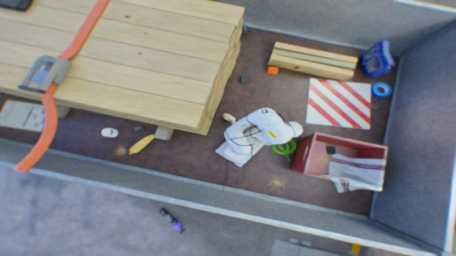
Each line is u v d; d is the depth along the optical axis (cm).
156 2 64.5
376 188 71.6
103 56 59.9
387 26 87.6
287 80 98.6
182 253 139.6
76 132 90.2
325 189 87.8
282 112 94.9
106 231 141.3
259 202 76.6
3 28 61.0
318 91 97.4
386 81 99.9
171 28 62.6
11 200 143.9
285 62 93.9
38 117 90.9
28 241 138.6
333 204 86.5
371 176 76.6
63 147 88.6
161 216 144.4
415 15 79.3
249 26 104.5
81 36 60.8
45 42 60.3
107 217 143.3
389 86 97.4
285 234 144.1
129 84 58.2
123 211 144.4
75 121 91.3
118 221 142.9
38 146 61.2
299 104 96.0
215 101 76.3
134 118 74.0
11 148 79.5
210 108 70.7
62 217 142.5
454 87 70.5
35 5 63.0
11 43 60.0
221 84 76.1
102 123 91.4
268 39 103.3
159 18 63.2
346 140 75.5
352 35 97.6
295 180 88.3
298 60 93.3
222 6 64.8
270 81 98.2
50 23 61.8
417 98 84.1
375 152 79.6
